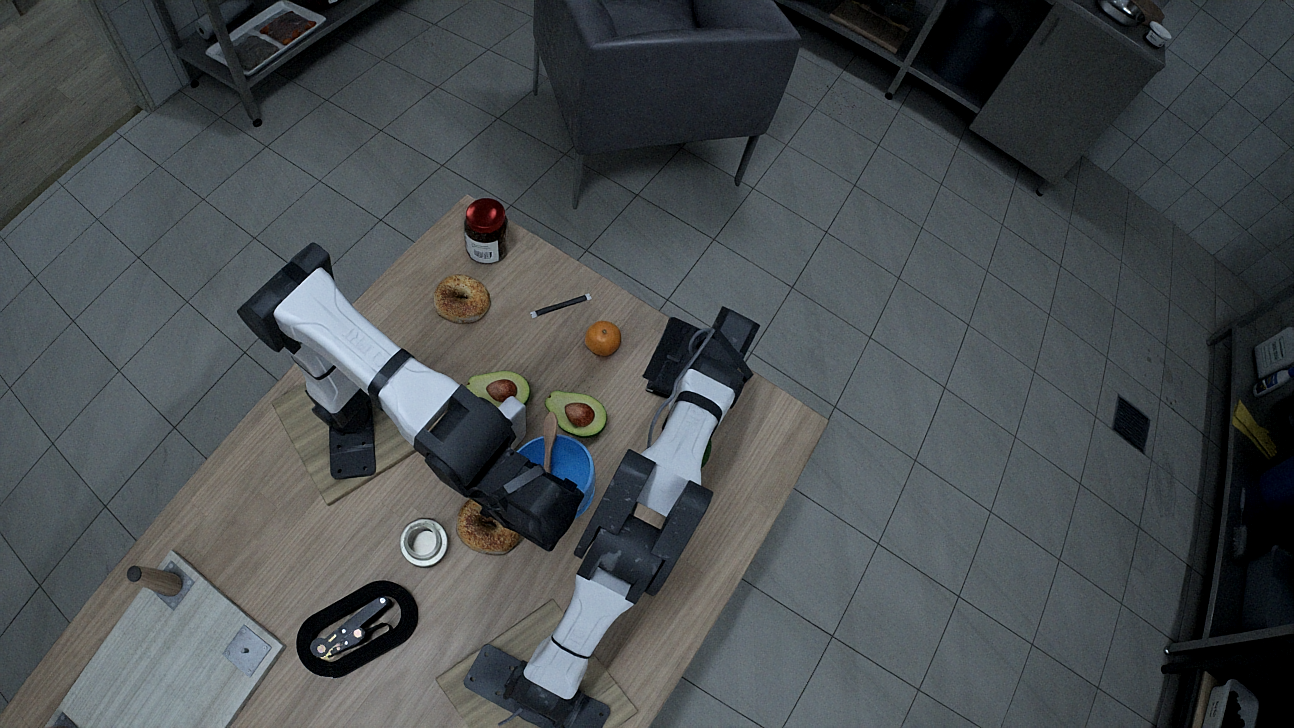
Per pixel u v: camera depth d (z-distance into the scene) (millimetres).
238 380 1900
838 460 2002
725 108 2003
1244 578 1739
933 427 2092
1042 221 2630
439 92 2528
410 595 881
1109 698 1719
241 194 2211
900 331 2249
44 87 2398
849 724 1648
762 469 1043
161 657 791
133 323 1939
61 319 1911
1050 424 2154
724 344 811
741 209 2407
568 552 954
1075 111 2283
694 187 2429
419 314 1099
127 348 1897
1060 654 1778
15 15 2606
